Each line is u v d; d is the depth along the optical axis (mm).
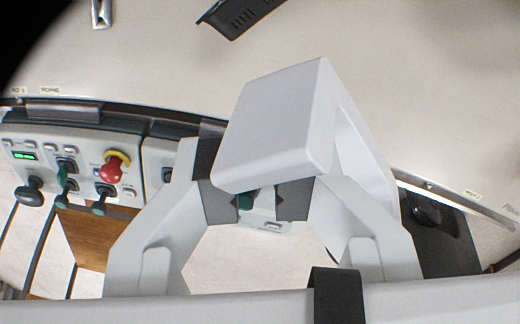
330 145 58
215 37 208
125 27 177
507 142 306
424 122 295
